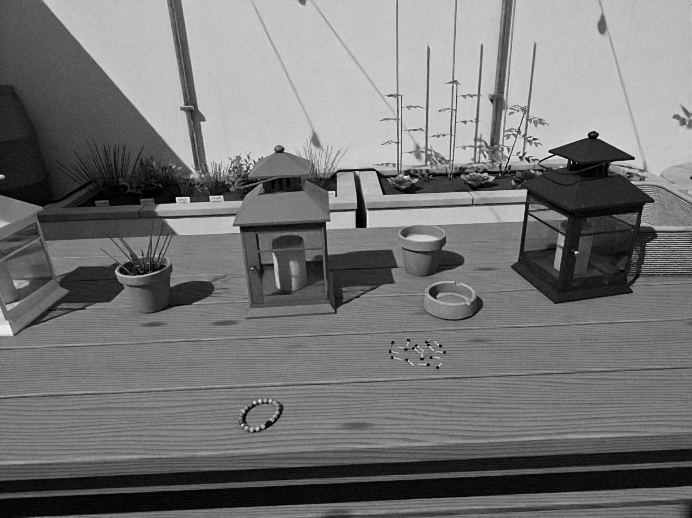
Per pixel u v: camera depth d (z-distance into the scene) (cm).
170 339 91.8
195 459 66.1
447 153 313.6
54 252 133.2
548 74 295.2
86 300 107.1
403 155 313.4
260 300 97.1
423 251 108.3
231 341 90.5
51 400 76.9
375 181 281.6
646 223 136.2
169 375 81.7
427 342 87.6
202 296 107.0
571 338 87.7
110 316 100.4
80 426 71.4
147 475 73.7
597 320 92.9
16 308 96.9
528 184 104.6
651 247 105.0
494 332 90.3
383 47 286.3
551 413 70.6
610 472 97.4
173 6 271.8
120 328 96.0
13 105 266.5
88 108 296.0
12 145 265.5
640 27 285.7
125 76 289.0
